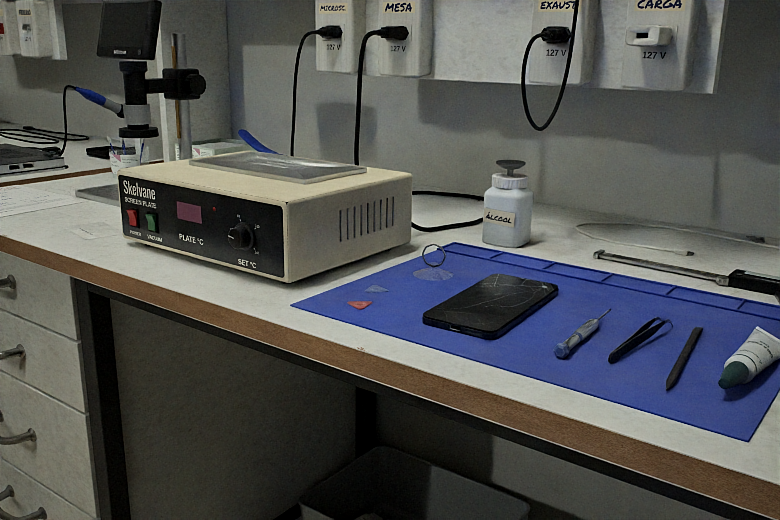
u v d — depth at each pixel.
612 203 1.157
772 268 0.891
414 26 1.041
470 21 1.025
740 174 1.038
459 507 1.303
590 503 1.297
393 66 1.077
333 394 1.442
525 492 1.375
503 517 1.251
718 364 0.619
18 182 1.360
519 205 0.945
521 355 0.631
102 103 1.585
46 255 0.929
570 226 1.078
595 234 1.035
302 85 1.484
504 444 1.380
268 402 1.299
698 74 0.866
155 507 1.139
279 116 1.540
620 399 0.556
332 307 0.736
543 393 0.568
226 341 1.194
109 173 1.432
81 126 1.977
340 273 0.849
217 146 1.526
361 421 1.505
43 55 1.633
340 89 1.428
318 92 1.463
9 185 1.348
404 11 1.045
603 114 1.135
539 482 1.352
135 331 1.052
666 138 1.087
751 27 0.991
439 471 1.316
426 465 1.332
